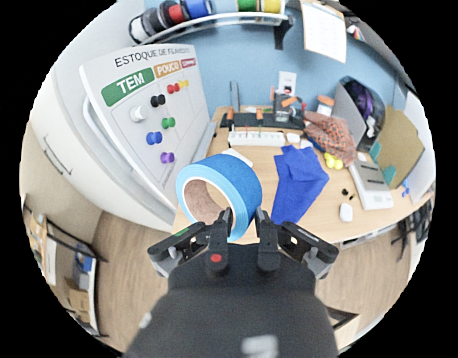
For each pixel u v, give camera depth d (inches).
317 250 2.39
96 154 9.82
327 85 15.81
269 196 11.32
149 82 5.39
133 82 4.23
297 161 12.69
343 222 8.39
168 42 12.73
